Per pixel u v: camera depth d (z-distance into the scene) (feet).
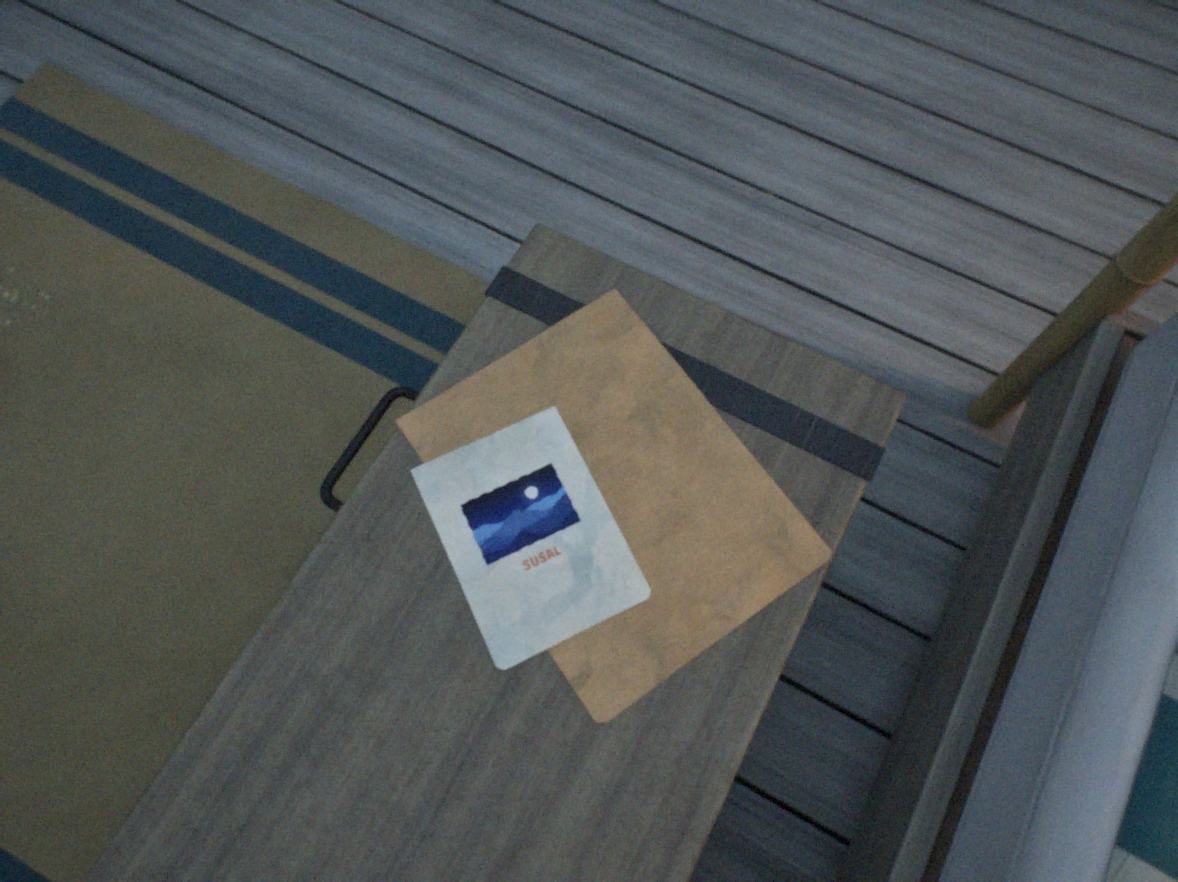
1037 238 5.145
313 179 5.292
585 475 3.016
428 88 5.555
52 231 5.123
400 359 4.821
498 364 3.182
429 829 2.612
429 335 4.878
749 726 2.722
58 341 4.856
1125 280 3.451
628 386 3.147
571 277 3.325
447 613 2.847
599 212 5.213
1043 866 2.316
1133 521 2.731
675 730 2.716
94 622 4.284
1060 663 2.719
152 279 5.005
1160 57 5.651
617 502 2.985
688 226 5.177
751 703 2.747
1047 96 5.536
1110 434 3.257
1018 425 4.060
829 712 4.155
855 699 4.177
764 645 2.813
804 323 4.935
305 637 2.819
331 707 2.739
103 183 5.250
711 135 5.425
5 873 3.881
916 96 5.536
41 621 4.286
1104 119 5.469
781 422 3.096
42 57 5.632
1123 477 2.955
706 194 5.262
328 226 5.145
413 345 4.855
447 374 3.170
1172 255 3.266
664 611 2.848
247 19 5.760
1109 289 3.542
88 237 5.109
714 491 3.001
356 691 2.757
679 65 5.630
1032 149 5.385
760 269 5.092
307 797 2.644
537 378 3.161
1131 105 5.509
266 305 4.944
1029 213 5.209
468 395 3.135
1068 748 2.451
